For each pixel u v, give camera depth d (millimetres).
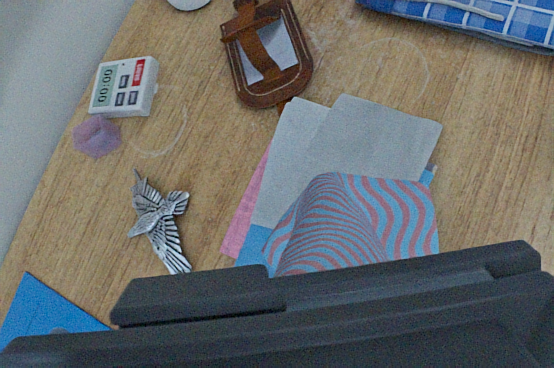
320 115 511
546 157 440
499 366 78
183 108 586
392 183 451
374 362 86
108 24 665
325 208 333
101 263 564
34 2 563
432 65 502
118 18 675
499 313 93
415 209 443
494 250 112
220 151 553
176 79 602
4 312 593
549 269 413
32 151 628
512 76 471
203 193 545
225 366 91
